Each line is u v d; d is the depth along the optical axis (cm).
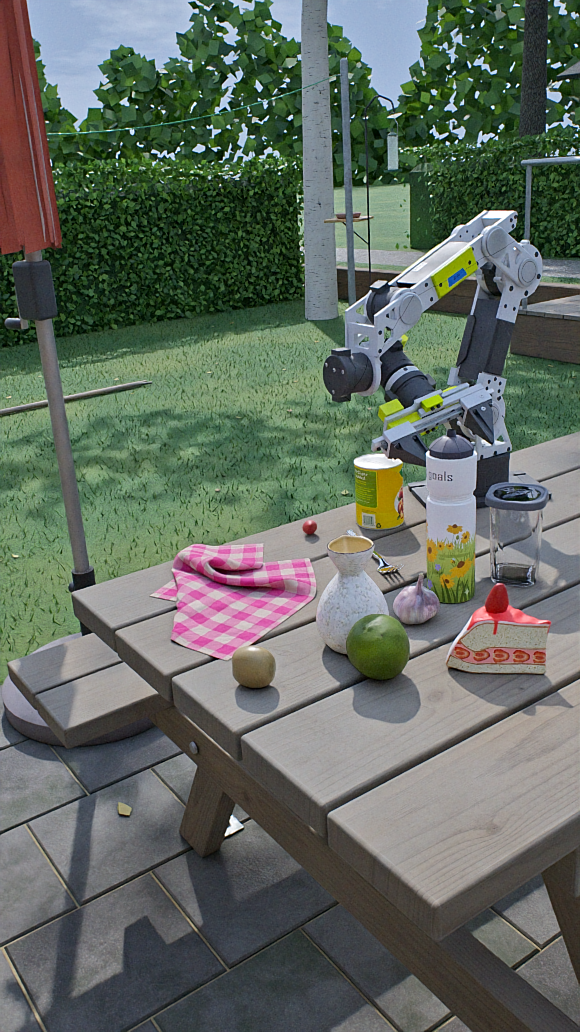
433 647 107.5
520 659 99.2
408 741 89.7
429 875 72.9
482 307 143.6
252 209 872.4
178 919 167.3
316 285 786.0
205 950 160.3
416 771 85.3
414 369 132.0
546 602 115.3
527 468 164.1
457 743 90.5
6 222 195.9
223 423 486.1
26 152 191.1
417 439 126.4
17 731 227.7
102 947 162.4
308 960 156.8
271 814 137.8
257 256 884.0
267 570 129.2
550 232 865.7
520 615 99.4
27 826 194.9
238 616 116.7
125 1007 150.4
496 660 99.5
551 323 579.1
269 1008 148.4
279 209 878.6
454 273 132.7
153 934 164.4
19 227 193.9
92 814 196.2
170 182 835.3
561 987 148.5
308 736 91.5
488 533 137.3
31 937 165.6
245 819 191.9
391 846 76.2
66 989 154.5
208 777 167.4
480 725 92.0
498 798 81.0
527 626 97.7
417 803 81.1
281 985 152.4
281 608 118.1
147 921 167.3
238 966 156.5
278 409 510.3
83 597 125.3
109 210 783.4
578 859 84.6
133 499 385.5
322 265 779.8
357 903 122.3
